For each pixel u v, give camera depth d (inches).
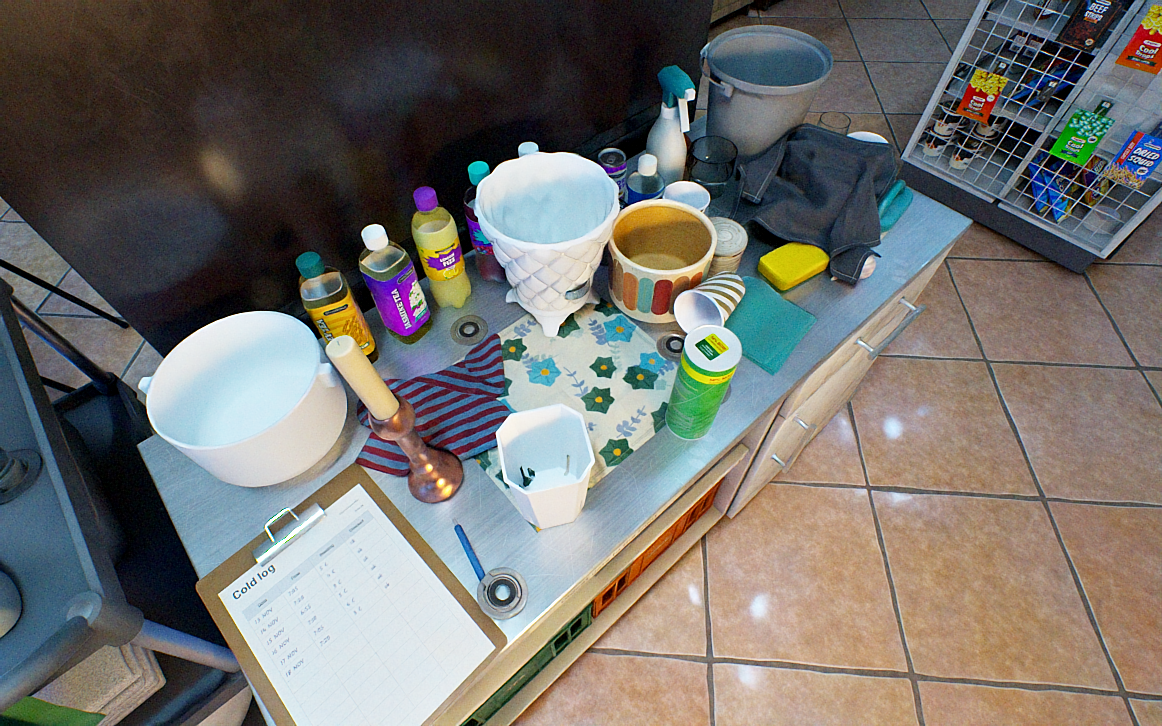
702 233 35.44
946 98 104.78
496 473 30.90
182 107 24.96
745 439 45.63
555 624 38.72
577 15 35.88
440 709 24.58
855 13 124.30
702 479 44.50
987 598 55.41
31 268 84.52
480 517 29.55
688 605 55.64
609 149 40.69
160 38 23.04
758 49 43.60
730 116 41.05
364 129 31.13
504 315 37.34
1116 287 77.76
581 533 28.96
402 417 25.03
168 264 28.61
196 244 28.92
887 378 70.17
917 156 86.95
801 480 62.80
